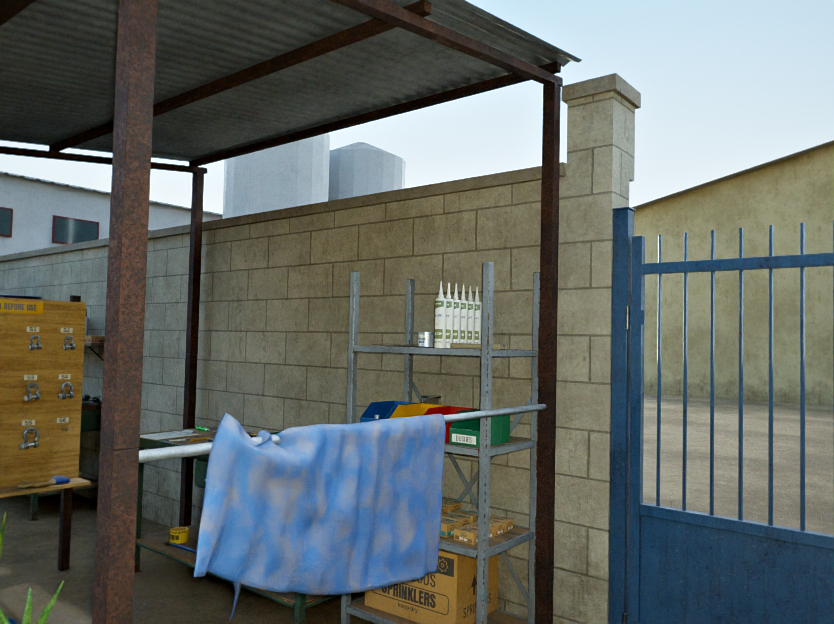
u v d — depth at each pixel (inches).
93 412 213.48
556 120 117.82
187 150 175.05
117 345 55.77
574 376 117.76
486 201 131.23
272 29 95.36
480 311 122.67
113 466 55.37
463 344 113.24
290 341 166.06
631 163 122.01
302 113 143.17
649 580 109.35
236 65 111.10
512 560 123.82
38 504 218.62
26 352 151.49
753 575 99.74
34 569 158.17
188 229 195.09
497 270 128.87
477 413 98.98
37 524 195.62
